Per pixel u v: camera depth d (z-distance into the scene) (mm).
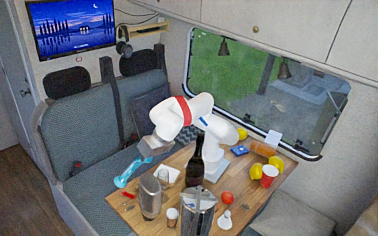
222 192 1295
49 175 1623
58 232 1913
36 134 1469
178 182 1321
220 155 1384
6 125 2450
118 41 1693
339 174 1393
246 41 1147
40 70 1411
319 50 949
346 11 856
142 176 1052
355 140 1270
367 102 1172
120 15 1617
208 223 943
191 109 936
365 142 1242
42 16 1234
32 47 1328
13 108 2162
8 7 1253
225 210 1211
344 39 876
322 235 1381
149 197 997
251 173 1367
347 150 1315
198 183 1263
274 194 1614
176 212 1080
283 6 973
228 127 1041
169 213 1073
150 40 1888
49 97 1453
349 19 847
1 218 1959
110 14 1490
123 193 1213
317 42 940
